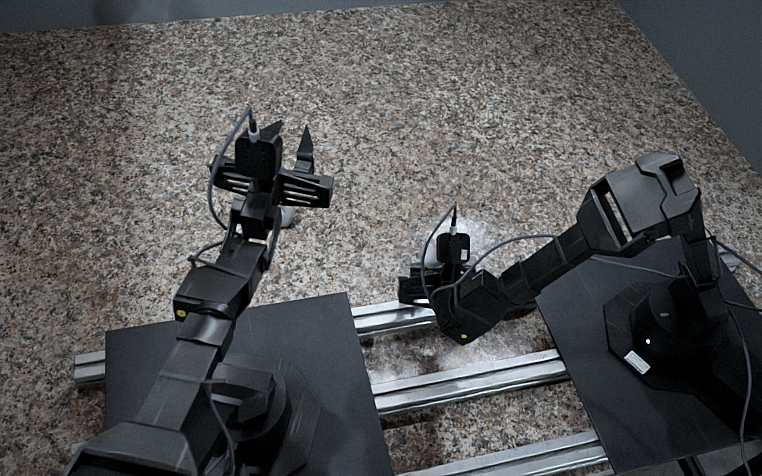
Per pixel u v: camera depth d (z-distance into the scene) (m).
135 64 1.444
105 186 1.218
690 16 1.507
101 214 1.176
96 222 1.164
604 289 1.103
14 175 1.217
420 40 1.586
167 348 0.971
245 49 1.509
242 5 1.568
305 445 0.887
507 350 1.068
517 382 1.000
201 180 1.246
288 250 1.159
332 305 1.041
